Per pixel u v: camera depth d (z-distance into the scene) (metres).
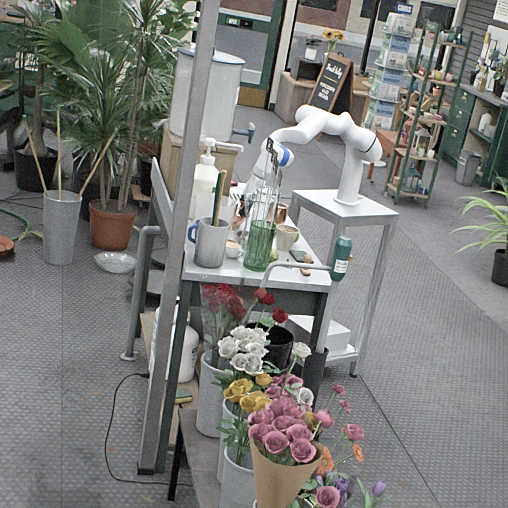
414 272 6.233
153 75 5.197
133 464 3.386
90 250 5.373
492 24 10.325
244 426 2.464
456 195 8.761
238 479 2.412
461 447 4.024
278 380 3.059
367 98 9.734
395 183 8.031
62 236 4.978
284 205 3.663
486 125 9.573
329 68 9.892
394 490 3.589
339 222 3.906
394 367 4.684
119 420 3.658
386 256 4.209
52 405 3.659
